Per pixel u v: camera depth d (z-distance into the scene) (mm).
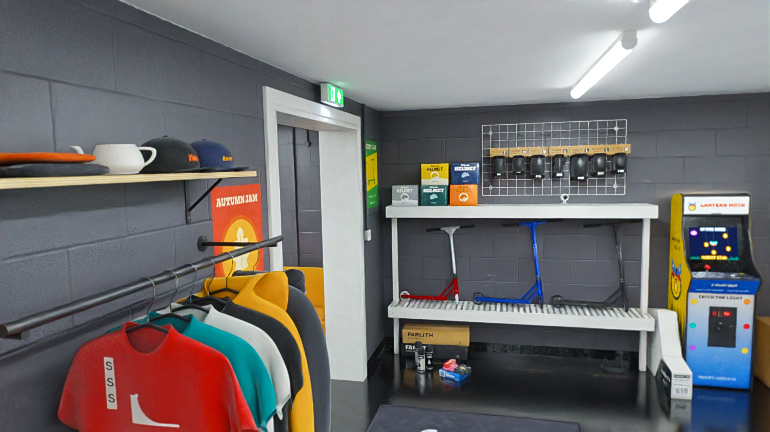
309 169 4981
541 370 4275
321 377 1646
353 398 3836
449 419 3472
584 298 4476
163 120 1728
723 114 4079
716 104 4084
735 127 4068
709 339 3843
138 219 1610
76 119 1376
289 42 2097
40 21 1268
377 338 4679
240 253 1592
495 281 4650
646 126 4223
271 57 2371
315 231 5030
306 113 2952
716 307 3810
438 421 3448
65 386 1256
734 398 3698
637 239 4325
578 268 4464
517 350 4660
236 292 1525
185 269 1318
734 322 3791
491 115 4515
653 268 4317
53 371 1305
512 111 4468
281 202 5088
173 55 1781
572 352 4544
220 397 1159
